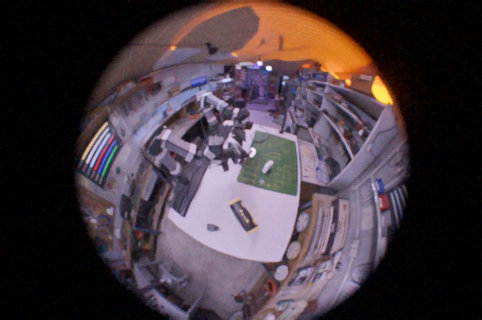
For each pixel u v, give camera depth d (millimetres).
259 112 3037
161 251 515
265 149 784
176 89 859
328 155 737
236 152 426
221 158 426
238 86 2712
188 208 510
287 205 522
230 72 2005
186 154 342
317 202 465
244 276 541
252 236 425
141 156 812
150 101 542
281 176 640
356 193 240
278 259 295
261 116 2834
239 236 427
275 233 423
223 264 717
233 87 2514
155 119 898
